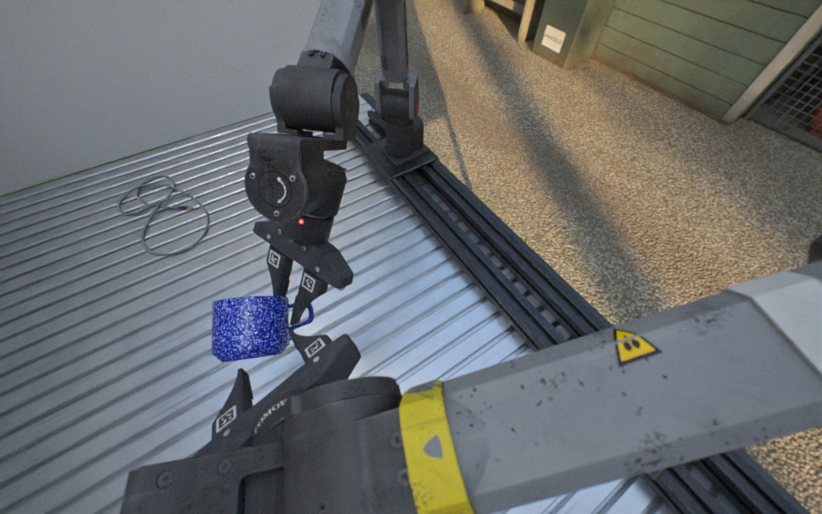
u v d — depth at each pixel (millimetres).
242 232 688
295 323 414
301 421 131
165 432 471
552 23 2831
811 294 112
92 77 693
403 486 111
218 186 768
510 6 3262
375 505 113
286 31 831
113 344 546
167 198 725
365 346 546
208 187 766
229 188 765
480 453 115
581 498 429
